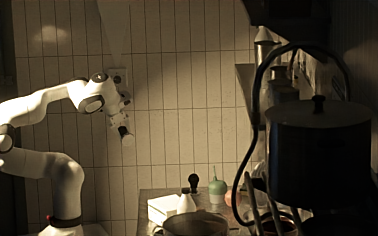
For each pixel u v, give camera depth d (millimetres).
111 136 5038
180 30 4914
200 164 5087
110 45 4897
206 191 4699
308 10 3584
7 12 4857
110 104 4366
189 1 4881
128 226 5159
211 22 4908
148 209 4382
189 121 5029
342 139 2456
